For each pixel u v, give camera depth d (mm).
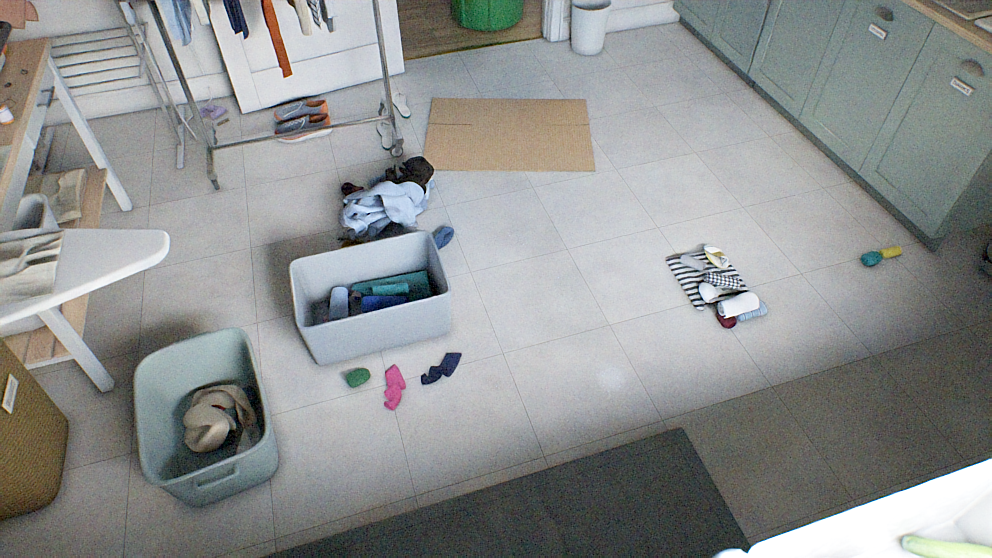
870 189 3117
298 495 2122
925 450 2216
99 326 2610
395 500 2108
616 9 4190
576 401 2357
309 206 3103
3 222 1928
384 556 1981
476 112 3631
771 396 2366
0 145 2033
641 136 3474
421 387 2403
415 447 2236
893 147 2862
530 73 3925
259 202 3126
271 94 3636
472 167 3291
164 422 2201
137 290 2742
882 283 2740
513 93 3774
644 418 2308
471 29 4315
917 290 2712
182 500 2024
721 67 3958
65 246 1650
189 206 3109
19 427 1962
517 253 2877
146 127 3563
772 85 3515
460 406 2346
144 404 2100
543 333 2571
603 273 2791
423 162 3110
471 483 2146
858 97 2984
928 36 2573
